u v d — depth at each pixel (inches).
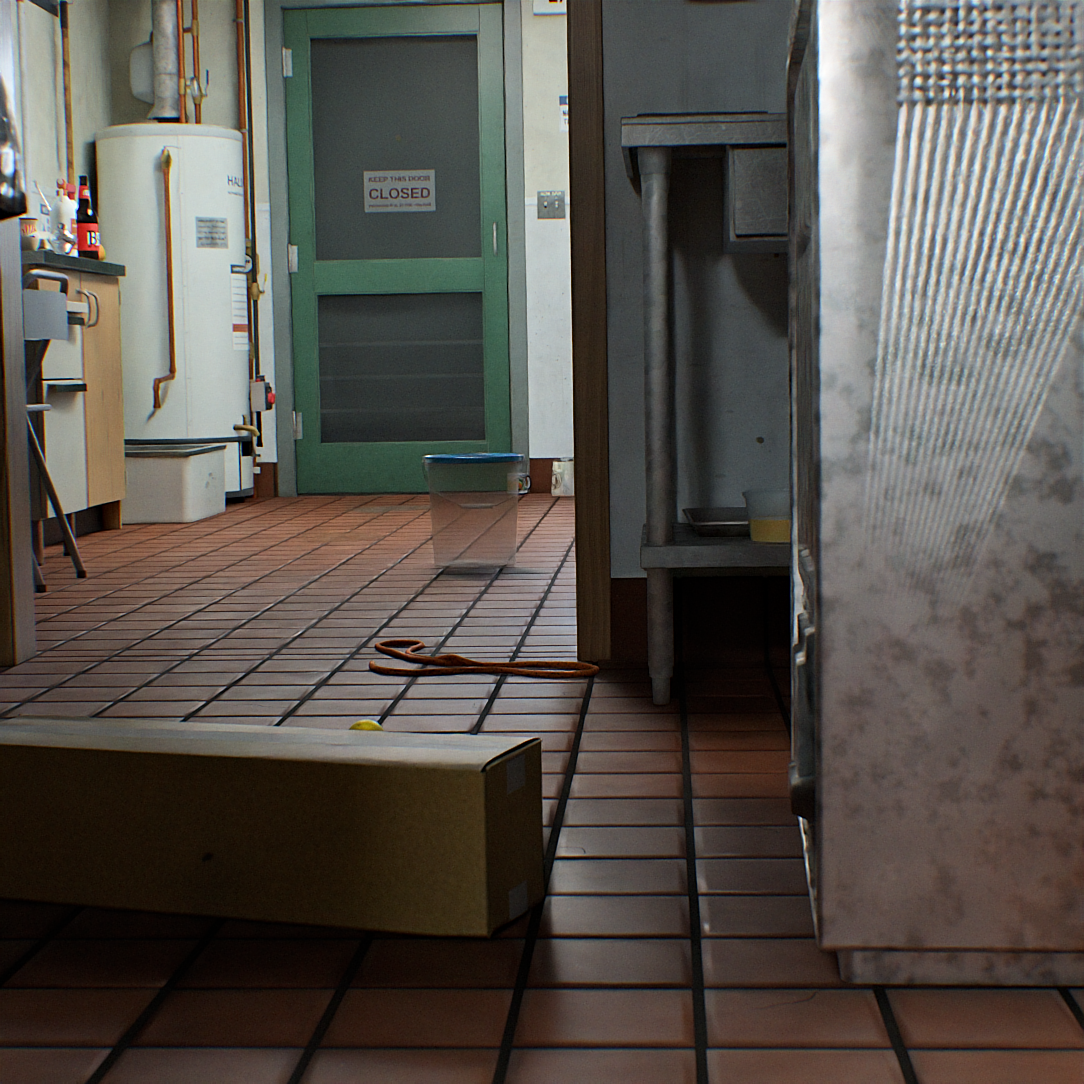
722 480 142.31
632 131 120.42
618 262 141.43
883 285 64.81
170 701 129.84
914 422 65.09
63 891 79.85
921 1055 60.99
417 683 135.12
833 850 66.52
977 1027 63.42
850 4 64.16
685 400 141.98
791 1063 60.47
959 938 66.39
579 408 141.99
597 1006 66.20
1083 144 63.87
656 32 139.93
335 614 174.32
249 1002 67.30
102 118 330.60
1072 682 65.34
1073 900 65.94
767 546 122.85
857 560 65.64
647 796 98.36
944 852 66.19
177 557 231.32
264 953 72.93
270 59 333.49
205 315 316.10
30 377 208.87
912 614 65.62
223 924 76.89
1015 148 64.07
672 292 141.39
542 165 332.87
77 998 68.04
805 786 78.97
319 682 136.51
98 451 262.65
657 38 139.96
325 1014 66.05
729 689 130.25
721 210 140.71
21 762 80.00
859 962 68.01
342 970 70.71
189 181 313.45
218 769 76.99
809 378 76.86
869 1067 60.00
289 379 337.85
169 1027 64.87
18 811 80.25
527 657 146.56
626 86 140.36
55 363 225.47
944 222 64.47
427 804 74.12
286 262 336.20
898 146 64.40
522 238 333.57
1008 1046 61.78
